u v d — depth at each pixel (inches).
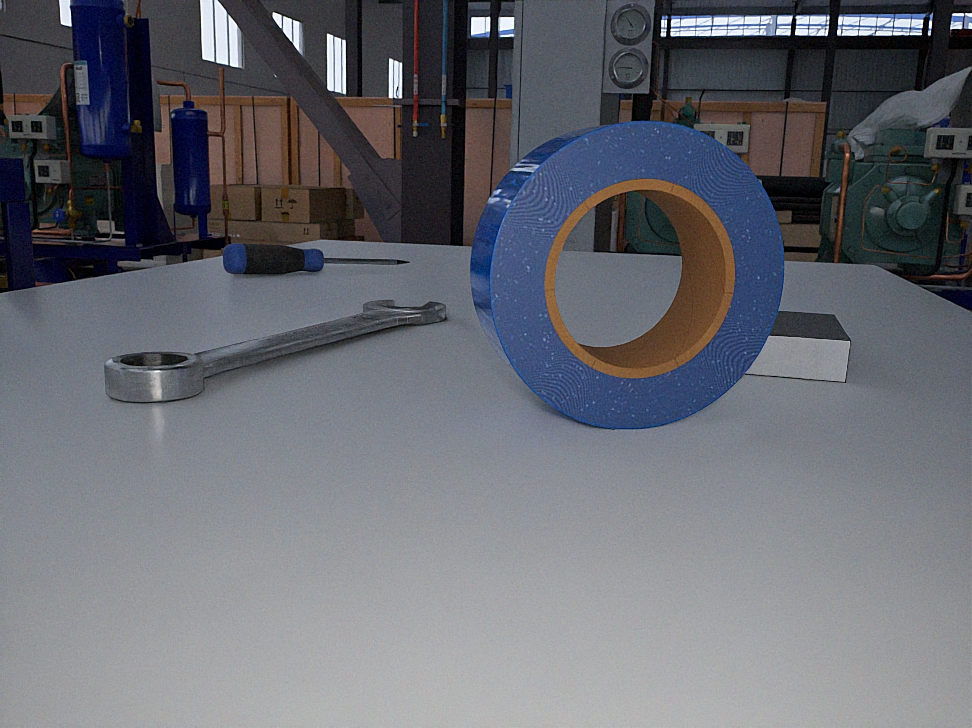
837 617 9.00
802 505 12.08
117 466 12.88
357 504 11.68
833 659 8.21
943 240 77.42
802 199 218.92
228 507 11.45
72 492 11.82
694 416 16.42
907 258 81.45
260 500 11.72
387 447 14.10
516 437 14.82
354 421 15.49
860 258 82.27
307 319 25.71
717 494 12.41
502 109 275.39
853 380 19.76
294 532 10.73
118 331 23.11
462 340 23.17
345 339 22.87
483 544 10.53
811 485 12.88
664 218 82.87
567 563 10.08
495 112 276.02
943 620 9.00
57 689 7.42
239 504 11.56
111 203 108.61
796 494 12.50
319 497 11.89
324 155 290.41
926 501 12.36
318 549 10.27
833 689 7.73
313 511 11.40
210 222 232.57
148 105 106.57
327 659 7.98
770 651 8.32
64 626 8.42
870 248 81.92
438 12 223.17
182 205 117.87
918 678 7.94
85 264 109.83
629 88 80.85
